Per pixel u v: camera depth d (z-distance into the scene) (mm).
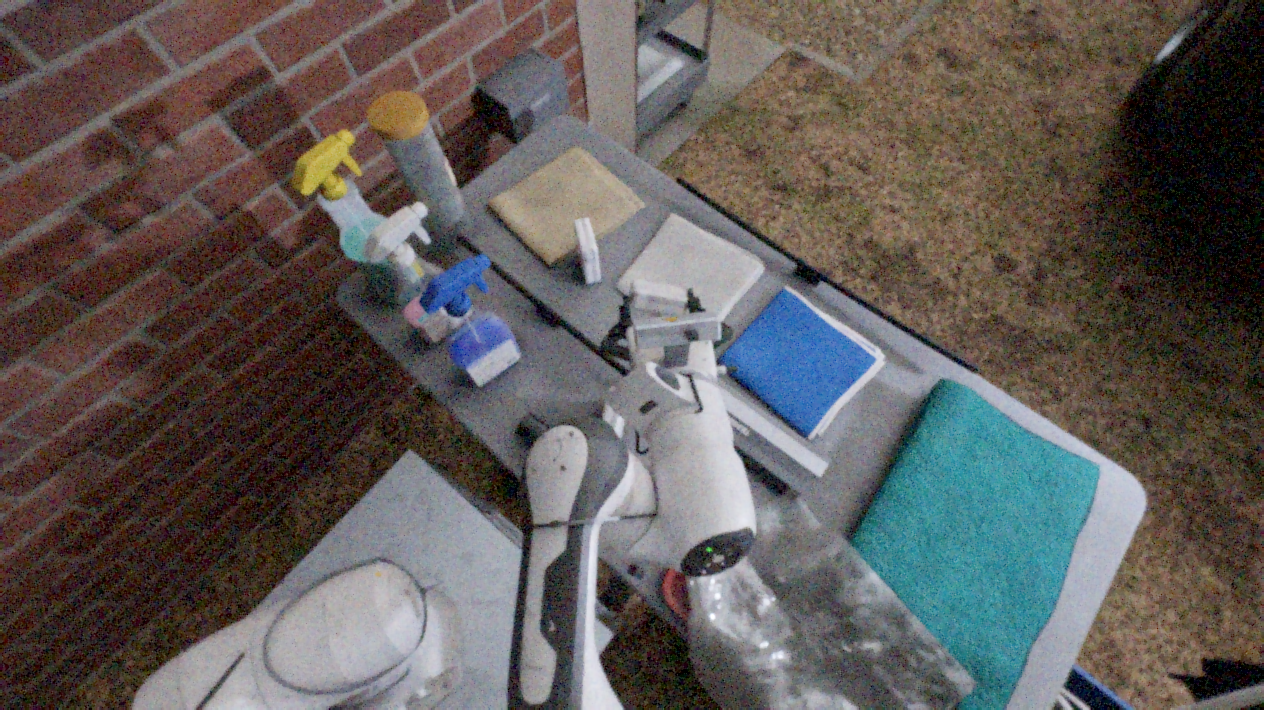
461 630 823
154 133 776
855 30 2371
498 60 1170
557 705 369
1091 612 724
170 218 861
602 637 819
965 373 874
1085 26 2351
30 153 688
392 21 941
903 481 763
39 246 753
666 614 733
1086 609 726
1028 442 779
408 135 766
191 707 456
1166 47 2070
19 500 950
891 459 817
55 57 654
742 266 961
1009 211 1932
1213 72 1458
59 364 864
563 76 1206
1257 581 1405
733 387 872
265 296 1078
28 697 1238
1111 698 1137
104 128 731
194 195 869
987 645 671
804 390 857
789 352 886
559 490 443
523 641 402
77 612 1200
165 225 861
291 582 861
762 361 880
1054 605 689
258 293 1062
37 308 796
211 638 504
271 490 1457
